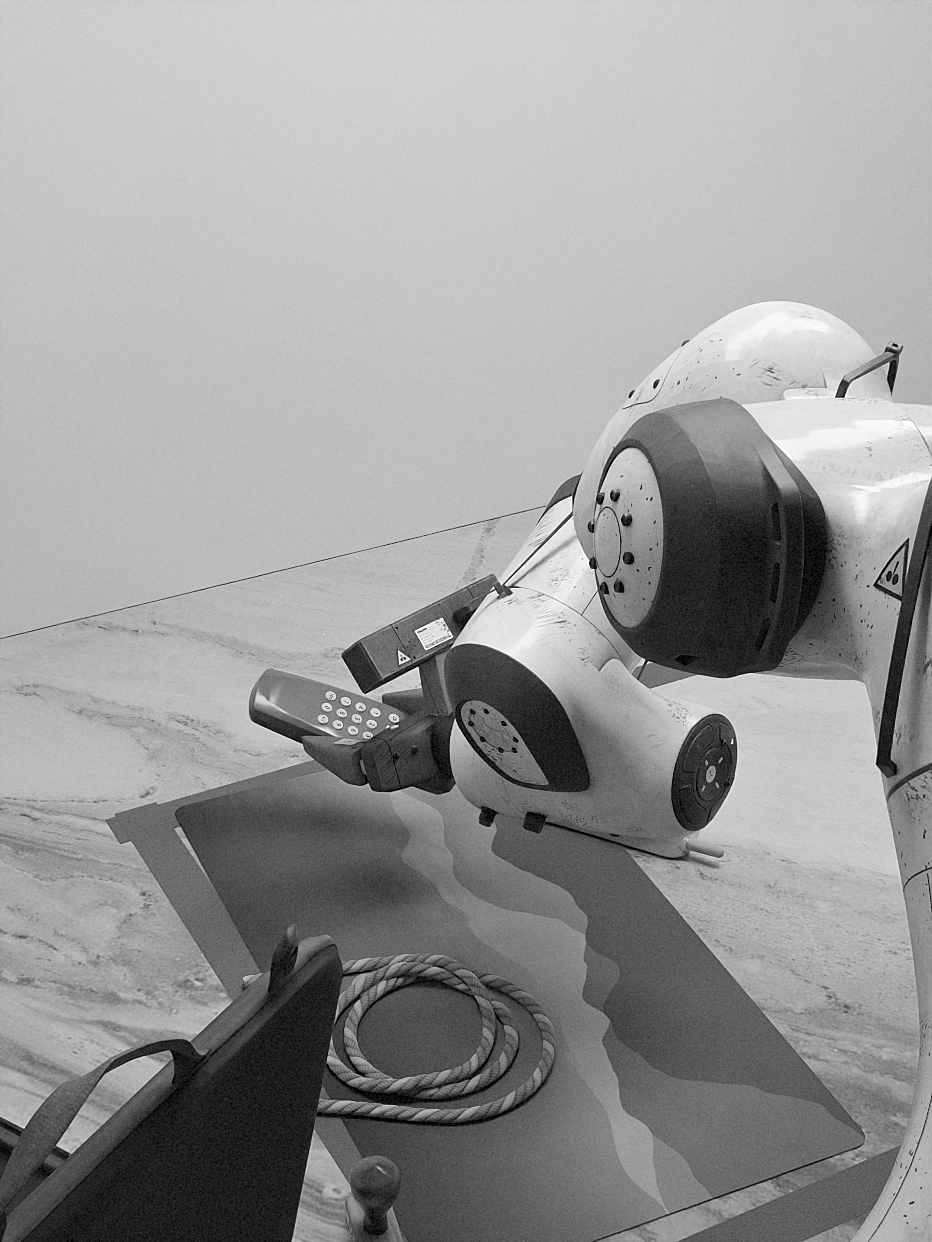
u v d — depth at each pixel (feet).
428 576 5.656
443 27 5.099
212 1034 2.711
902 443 2.372
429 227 5.364
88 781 4.776
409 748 4.141
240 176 5.020
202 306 5.143
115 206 4.895
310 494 5.591
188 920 4.340
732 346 2.663
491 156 5.352
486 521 5.946
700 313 5.971
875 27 5.778
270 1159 3.026
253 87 4.923
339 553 5.740
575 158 5.487
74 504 5.238
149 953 4.246
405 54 5.083
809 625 2.315
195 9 4.755
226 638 5.348
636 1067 3.974
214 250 5.084
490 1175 3.722
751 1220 3.644
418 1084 3.858
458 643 3.660
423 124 5.205
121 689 5.124
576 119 5.428
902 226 6.202
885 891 4.475
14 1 4.538
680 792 3.642
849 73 5.812
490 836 4.615
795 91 5.747
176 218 4.990
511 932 4.322
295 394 5.409
